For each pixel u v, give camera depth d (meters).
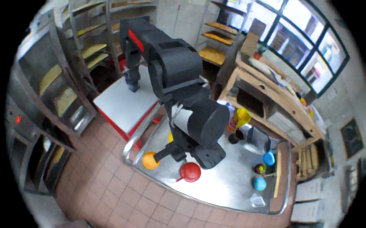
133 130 0.486
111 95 0.523
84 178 0.767
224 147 0.493
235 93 1.609
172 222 0.793
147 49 0.141
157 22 1.512
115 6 0.642
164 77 0.128
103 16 0.773
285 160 1.467
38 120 0.278
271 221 0.800
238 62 1.029
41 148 0.338
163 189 0.996
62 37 0.378
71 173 0.708
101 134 1.141
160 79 0.129
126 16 1.162
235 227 0.801
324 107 0.985
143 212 0.795
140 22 0.168
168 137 0.468
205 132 0.122
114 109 0.482
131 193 0.884
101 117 1.261
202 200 0.346
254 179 0.403
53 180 0.407
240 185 0.400
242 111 0.495
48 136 0.400
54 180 0.419
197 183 0.384
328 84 0.690
